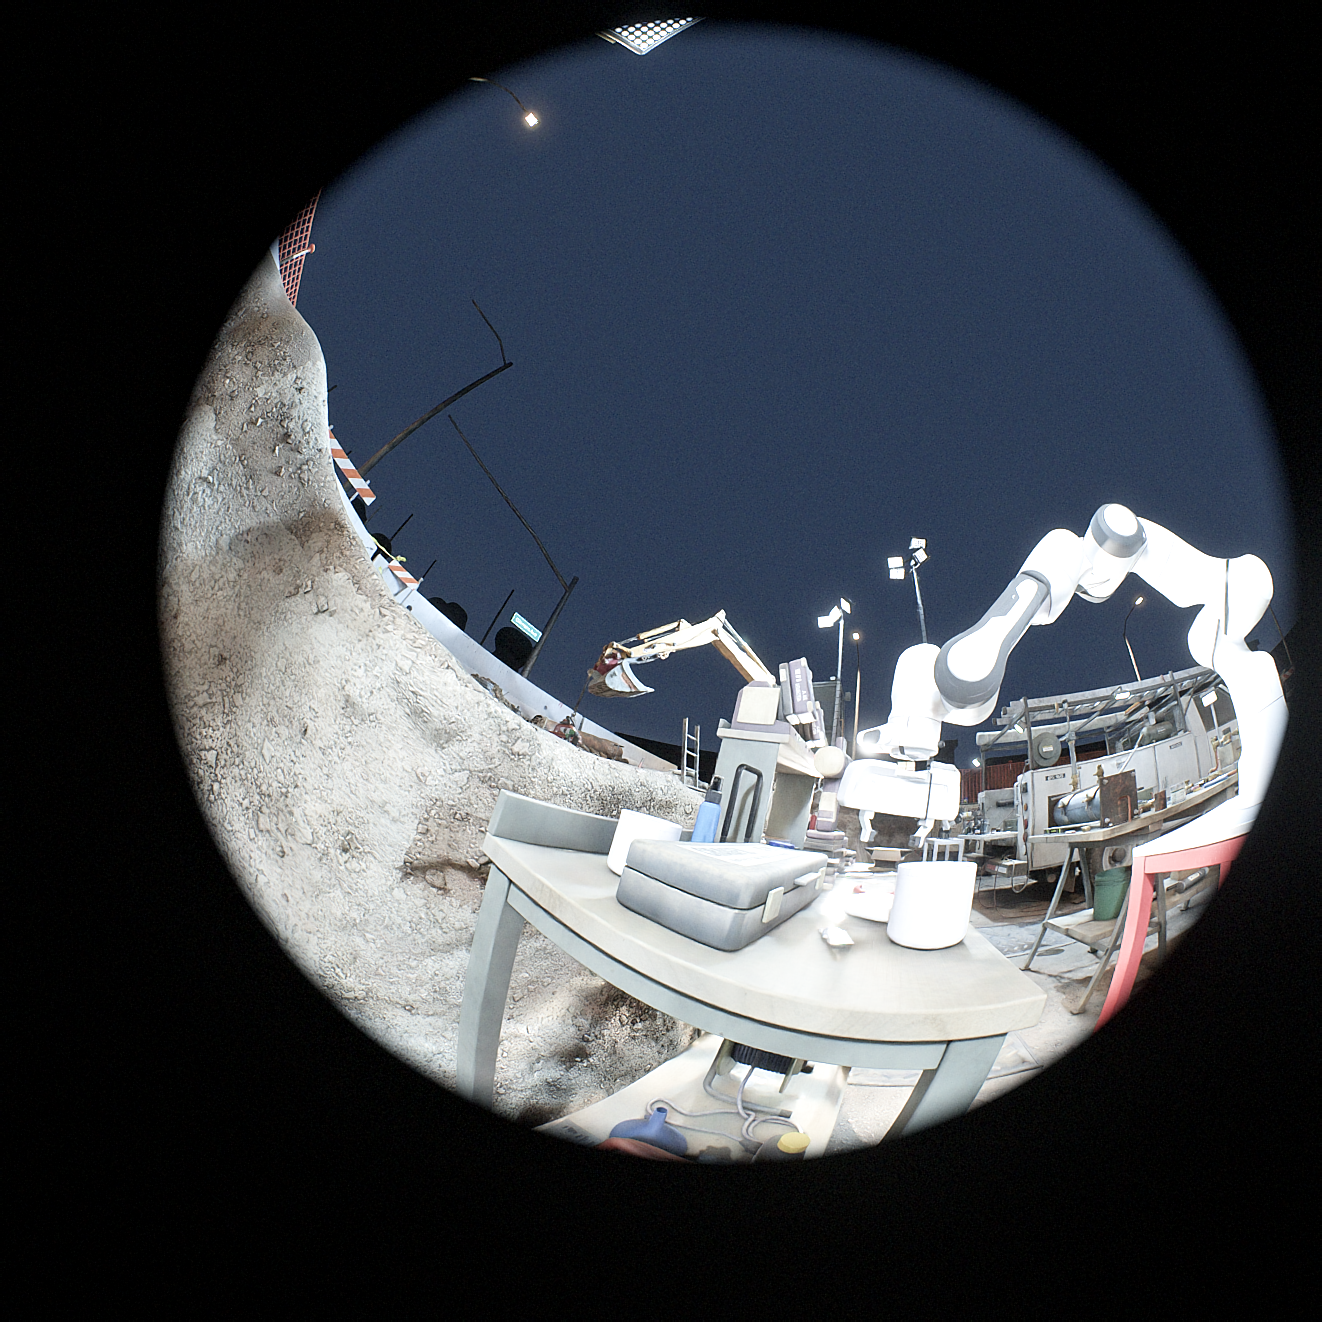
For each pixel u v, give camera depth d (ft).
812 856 1.073
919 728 1.353
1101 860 3.466
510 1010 0.570
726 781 1.917
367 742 0.772
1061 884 2.429
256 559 0.545
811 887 0.937
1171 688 5.217
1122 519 0.916
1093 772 5.280
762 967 0.398
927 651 1.573
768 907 0.580
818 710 2.917
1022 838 5.877
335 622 0.881
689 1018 0.304
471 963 0.403
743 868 0.648
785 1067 0.615
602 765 1.693
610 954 0.414
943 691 1.214
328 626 0.853
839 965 0.406
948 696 1.190
